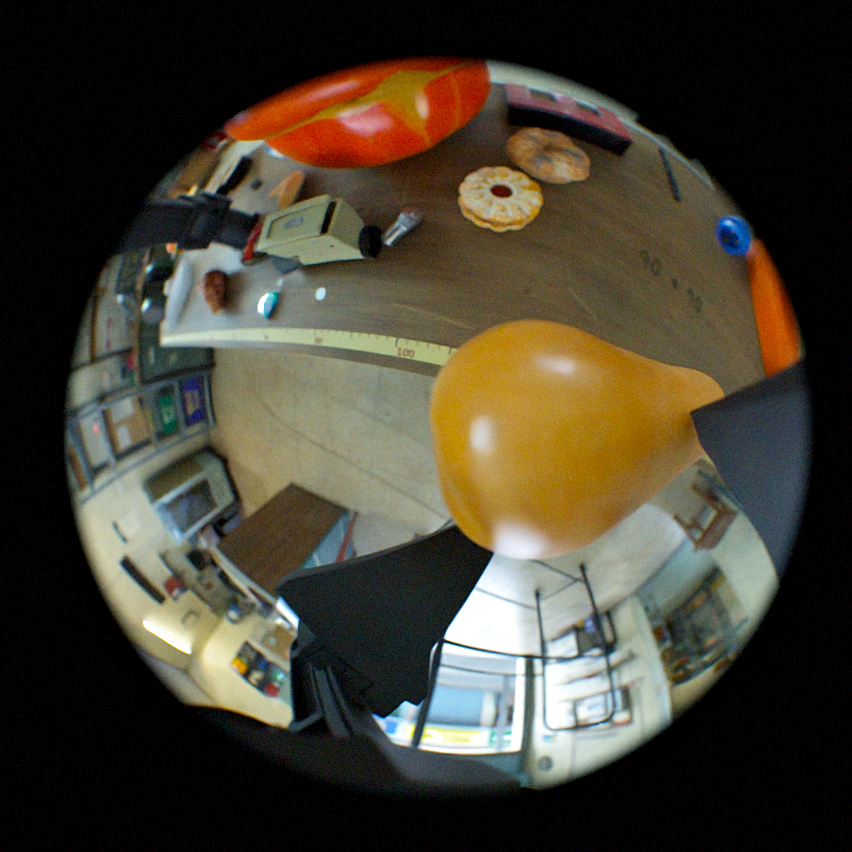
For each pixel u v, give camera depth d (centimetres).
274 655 141.5
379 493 129.0
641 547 110.5
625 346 14.2
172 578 77.3
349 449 121.6
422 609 5.1
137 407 61.0
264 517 107.0
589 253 11.9
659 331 12.5
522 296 15.0
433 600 5.3
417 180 11.6
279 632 183.3
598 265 12.2
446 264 15.1
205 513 135.6
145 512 66.5
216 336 22.0
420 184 11.9
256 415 130.6
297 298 18.1
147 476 74.4
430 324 17.3
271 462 144.1
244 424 137.9
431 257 15.0
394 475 121.7
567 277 13.4
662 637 140.4
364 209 13.5
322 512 130.4
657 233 8.0
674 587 125.5
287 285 17.6
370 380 104.4
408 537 139.1
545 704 45.8
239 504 195.1
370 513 137.4
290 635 188.2
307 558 94.5
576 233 11.4
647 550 110.6
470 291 15.7
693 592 128.4
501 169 8.2
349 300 17.5
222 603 153.8
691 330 10.9
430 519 128.9
